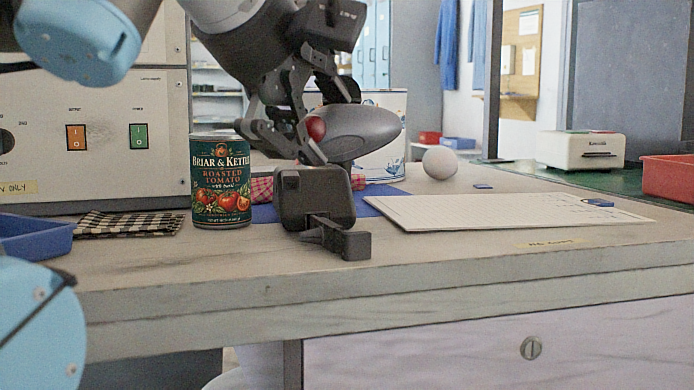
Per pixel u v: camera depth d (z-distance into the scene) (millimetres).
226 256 613
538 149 1295
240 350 820
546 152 1263
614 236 697
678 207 870
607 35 1343
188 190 829
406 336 610
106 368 1361
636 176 1160
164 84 801
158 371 1392
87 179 790
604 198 932
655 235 702
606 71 1351
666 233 711
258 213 815
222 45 475
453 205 847
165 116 807
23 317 286
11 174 764
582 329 670
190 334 541
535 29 4007
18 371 285
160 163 813
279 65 497
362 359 599
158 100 802
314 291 568
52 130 771
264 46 480
